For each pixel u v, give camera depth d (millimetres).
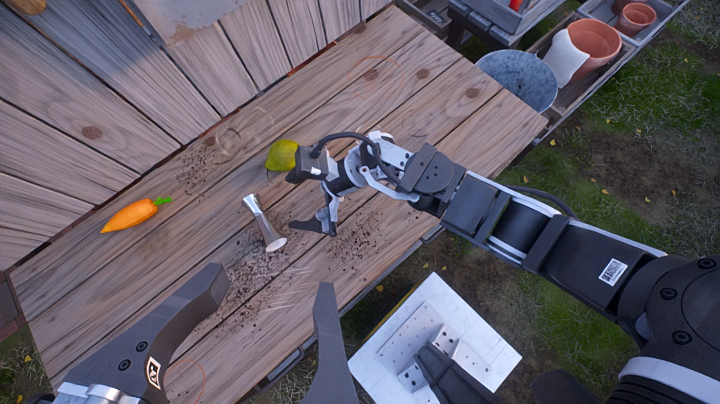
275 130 682
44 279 600
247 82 670
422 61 720
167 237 613
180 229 616
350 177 442
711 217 1310
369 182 404
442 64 712
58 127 485
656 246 1294
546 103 872
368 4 741
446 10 1410
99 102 499
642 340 225
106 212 642
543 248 321
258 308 553
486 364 772
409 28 758
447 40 1250
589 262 253
